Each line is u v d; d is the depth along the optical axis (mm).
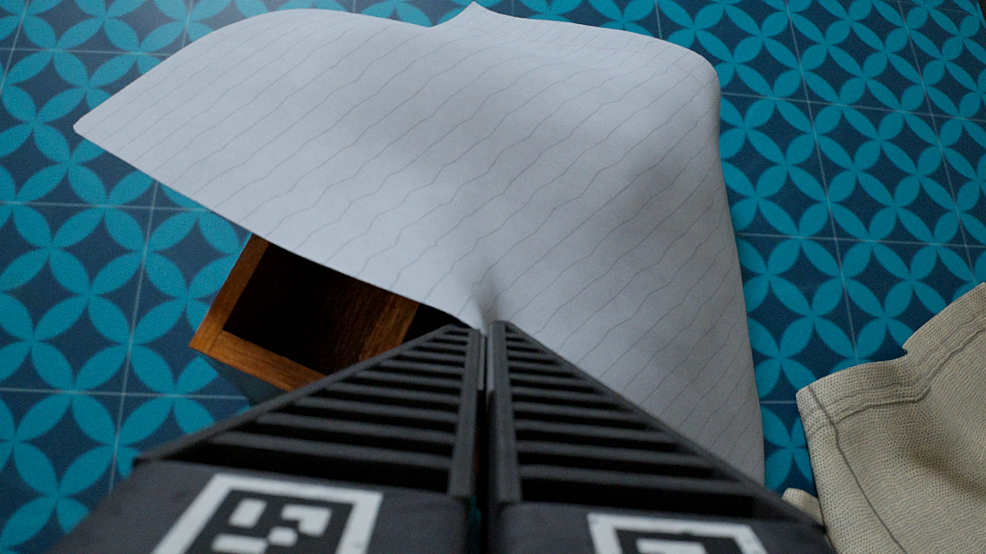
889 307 324
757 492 87
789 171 342
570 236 223
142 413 261
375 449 88
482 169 223
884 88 371
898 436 292
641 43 301
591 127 228
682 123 252
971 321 325
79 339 266
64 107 298
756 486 88
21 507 242
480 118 225
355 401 110
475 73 229
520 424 104
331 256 171
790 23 376
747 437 251
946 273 336
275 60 217
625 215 227
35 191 283
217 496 71
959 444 286
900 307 325
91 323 269
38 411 255
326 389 110
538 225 222
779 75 362
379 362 127
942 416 286
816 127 354
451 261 186
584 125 228
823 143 351
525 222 222
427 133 219
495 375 128
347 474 86
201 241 287
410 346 140
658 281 230
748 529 76
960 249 342
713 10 371
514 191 223
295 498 72
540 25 329
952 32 395
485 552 93
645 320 226
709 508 87
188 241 286
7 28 307
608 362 218
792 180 340
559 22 328
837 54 374
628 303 225
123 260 279
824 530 79
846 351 313
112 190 289
